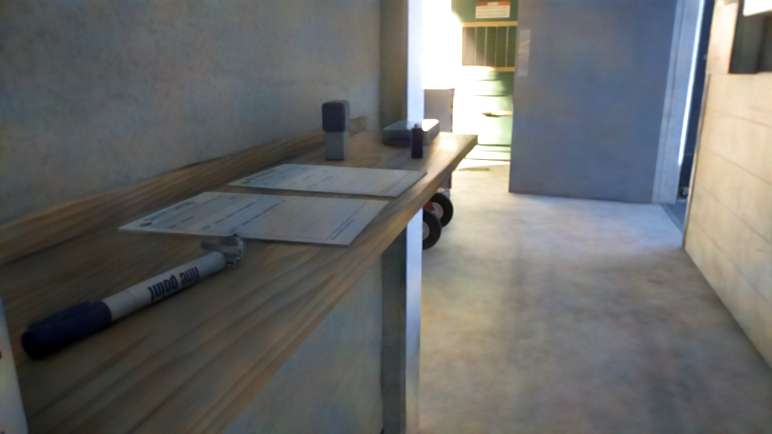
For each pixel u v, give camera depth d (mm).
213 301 328
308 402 991
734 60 2333
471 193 4680
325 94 968
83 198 460
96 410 225
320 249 418
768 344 2025
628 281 2790
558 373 1968
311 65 902
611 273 2896
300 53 860
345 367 1177
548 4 4215
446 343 2182
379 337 1426
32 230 410
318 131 914
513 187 4659
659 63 4038
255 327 295
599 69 4195
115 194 487
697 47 4191
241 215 502
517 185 4643
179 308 319
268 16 755
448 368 2004
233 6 671
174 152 583
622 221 3839
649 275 2867
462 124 6149
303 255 405
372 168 739
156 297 323
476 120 6096
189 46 595
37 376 250
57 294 339
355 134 1091
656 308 2483
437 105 4287
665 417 1722
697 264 2987
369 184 628
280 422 883
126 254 409
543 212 4078
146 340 282
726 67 2367
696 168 3133
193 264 352
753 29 2287
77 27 453
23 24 407
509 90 5901
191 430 219
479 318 2394
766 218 2124
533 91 4411
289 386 907
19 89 407
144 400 232
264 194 595
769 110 2169
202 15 613
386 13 1236
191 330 292
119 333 289
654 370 1985
